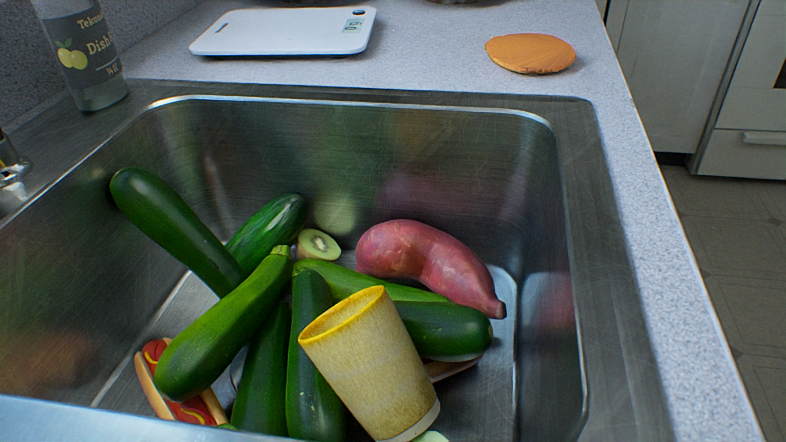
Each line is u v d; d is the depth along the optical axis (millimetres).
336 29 684
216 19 798
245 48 640
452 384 501
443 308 457
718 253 1700
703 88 1834
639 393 265
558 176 436
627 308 309
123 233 532
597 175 420
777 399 1283
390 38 703
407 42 688
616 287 324
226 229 670
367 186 599
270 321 518
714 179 2028
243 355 535
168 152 590
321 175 602
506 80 581
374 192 602
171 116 579
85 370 489
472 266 545
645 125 1954
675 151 1992
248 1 869
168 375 424
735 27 1701
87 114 547
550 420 341
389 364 401
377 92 561
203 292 610
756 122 1817
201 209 644
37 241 434
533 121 511
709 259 1679
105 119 536
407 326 463
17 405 274
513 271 604
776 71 1707
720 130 1860
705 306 314
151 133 566
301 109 560
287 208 589
